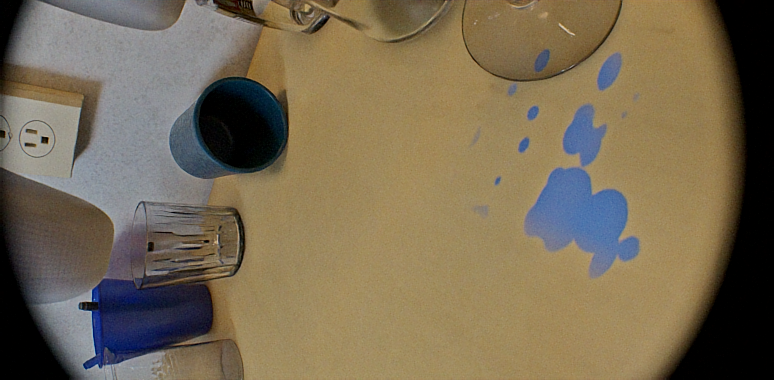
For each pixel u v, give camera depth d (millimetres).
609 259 115
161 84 318
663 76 110
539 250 135
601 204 120
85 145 294
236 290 319
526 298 135
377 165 206
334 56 253
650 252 106
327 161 242
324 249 232
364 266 203
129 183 337
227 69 354
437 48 185
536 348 129
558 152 135
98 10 57
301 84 281
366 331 195
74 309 345
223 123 339
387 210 196
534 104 144
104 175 317
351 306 207
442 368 157
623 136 118
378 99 213
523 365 131
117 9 58
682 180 102
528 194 141
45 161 248
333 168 237
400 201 190
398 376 174
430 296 168
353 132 226
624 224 114
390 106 205
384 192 200
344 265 216
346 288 212
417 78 193
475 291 152
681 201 102
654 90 112
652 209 108
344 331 208
